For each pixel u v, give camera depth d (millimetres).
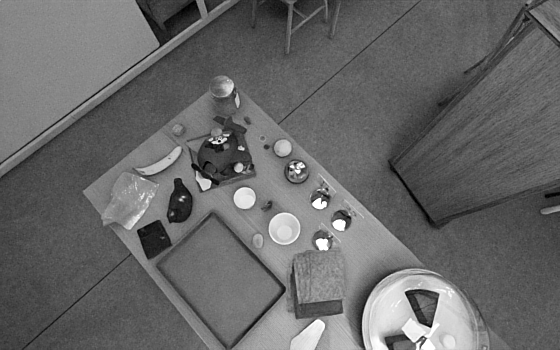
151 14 2186
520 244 1963
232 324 967
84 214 1978
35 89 1837
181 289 993
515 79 966
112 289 1853
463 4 2505
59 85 1929
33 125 1993
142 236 1032
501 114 1077
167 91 2237
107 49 1992
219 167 1015
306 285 965
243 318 973
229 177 1096
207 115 1173
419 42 2391
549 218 2014
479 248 1953
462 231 1981
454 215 1654
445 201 1661
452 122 1310
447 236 1971
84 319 1804
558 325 1831
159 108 2198
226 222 1039
